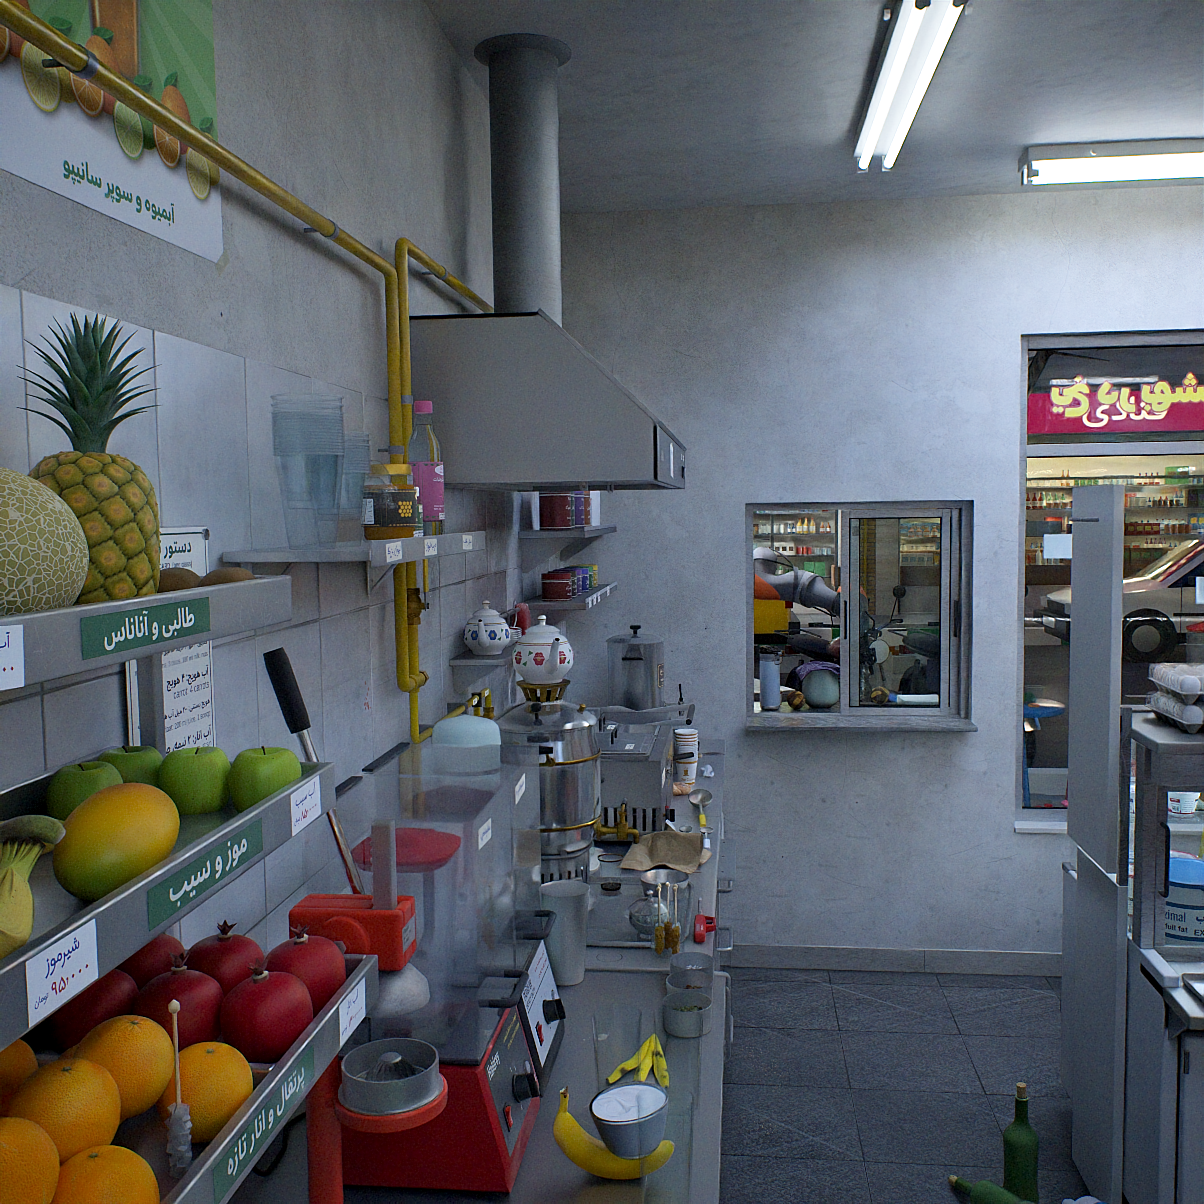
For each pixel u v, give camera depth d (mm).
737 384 4385
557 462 2354
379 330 2229
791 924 4525
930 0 2405
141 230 1343
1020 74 3051
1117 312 4212
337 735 1970
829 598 4607
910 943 4479
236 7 1602
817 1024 4035
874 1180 3098
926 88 3020
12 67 1105
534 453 2358
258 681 1650
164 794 955
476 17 2649
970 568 4394
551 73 2817
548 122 2813
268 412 1690
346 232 1895
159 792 951
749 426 4392
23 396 1113
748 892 4534
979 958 4441
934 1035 3937
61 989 726
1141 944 2717
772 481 4399
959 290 4268
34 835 843
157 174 1379
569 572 3724
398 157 2360
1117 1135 2833
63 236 1189
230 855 966
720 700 4487
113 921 787
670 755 3404
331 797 1206
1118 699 2751
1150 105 3304
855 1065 3735
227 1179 866
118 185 1292
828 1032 3971
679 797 3581
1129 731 2754
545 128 2809
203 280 1499
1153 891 2704
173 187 1418
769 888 4524
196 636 995
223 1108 914
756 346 4366
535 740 2436
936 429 4316
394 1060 1331
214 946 1162
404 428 2250
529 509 3770
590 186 4047
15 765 1098
